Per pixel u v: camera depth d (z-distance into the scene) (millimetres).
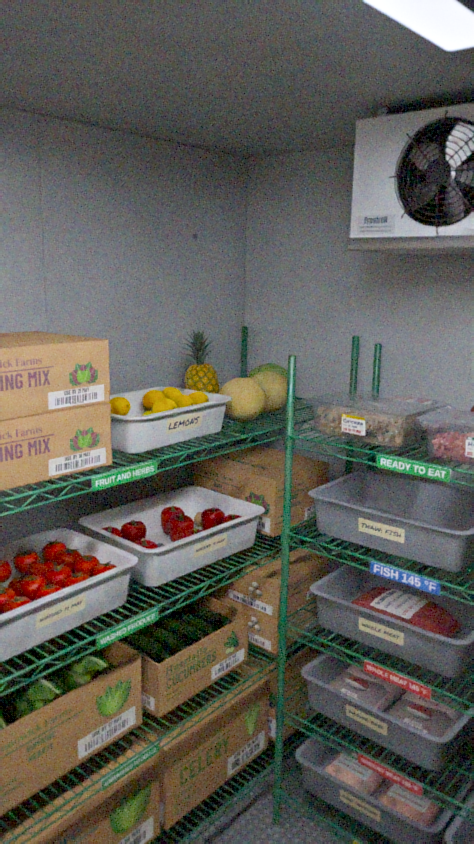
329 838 2243
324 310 2441
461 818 1968
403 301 2235
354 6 1093
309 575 2367
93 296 2125
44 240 1964
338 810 2360
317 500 1998
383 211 1759
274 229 2529
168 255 2336
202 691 2279
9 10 1133
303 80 1519
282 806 2374
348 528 1951
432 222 1855
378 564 1830
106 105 1780
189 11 1125
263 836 2247
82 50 1335
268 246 2559
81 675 1850
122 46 1307
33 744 1640
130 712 1887
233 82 1544
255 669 2454
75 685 1829
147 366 2342
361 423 1864
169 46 1303
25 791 1643
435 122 1725
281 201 2490
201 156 2382
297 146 2316
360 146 1773
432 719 1989
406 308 2232
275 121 1937
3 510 2000
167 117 1908
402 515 2171
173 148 2279
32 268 1949
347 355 2407
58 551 1879
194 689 2059
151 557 1848
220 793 2429
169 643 2105
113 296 2184
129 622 1703
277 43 1276
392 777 1909
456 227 1641
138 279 2252
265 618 2293
